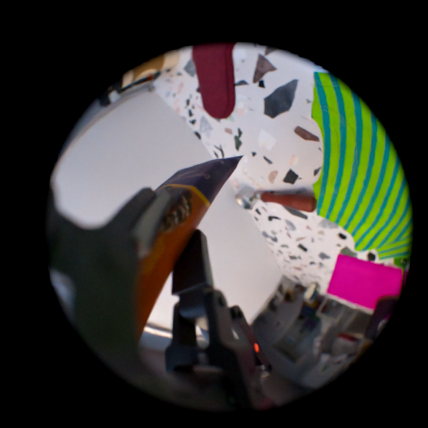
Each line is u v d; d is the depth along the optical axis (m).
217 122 0.171
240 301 0.474
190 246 0.059
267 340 1.682
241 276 0.437
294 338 2.143
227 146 0.218
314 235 0.236
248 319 0.574
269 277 0.579
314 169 0.130
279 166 0.177
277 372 0.838
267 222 0.362
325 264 0.269
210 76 0.064
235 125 0.157
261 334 1.883
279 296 1.004
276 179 0.207
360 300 0.169
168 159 0.220
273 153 0.164
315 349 0.604
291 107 0.074
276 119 0.106
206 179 0.065
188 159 0.248
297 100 0.059
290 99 0.064
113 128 0.098
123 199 0.179
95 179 0.117
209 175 0.068
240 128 0.158
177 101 0.145
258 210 0.347
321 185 0.138
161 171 0.218
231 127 0.166
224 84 0.077
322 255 0.257
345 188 0.103
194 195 0.058
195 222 0.060
